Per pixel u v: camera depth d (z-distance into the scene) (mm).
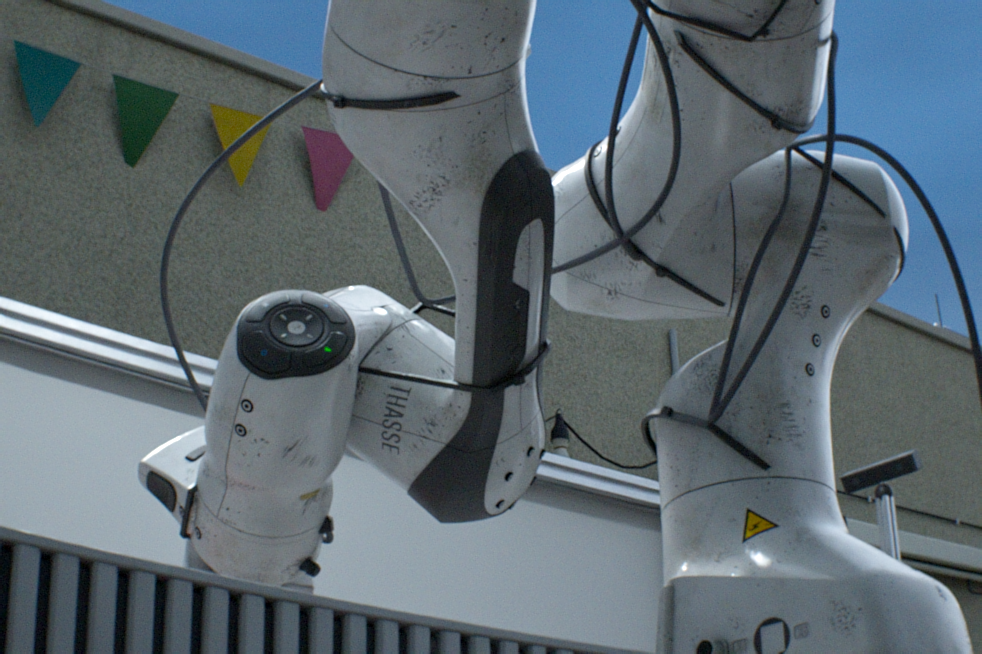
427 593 1988
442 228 768
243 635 417
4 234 2711
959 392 4563
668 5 788
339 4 725
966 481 4392
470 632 468
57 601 382
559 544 2179
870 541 3828
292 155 3241
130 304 2831
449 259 781
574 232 901
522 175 760
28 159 2809
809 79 806
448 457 844
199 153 3083
